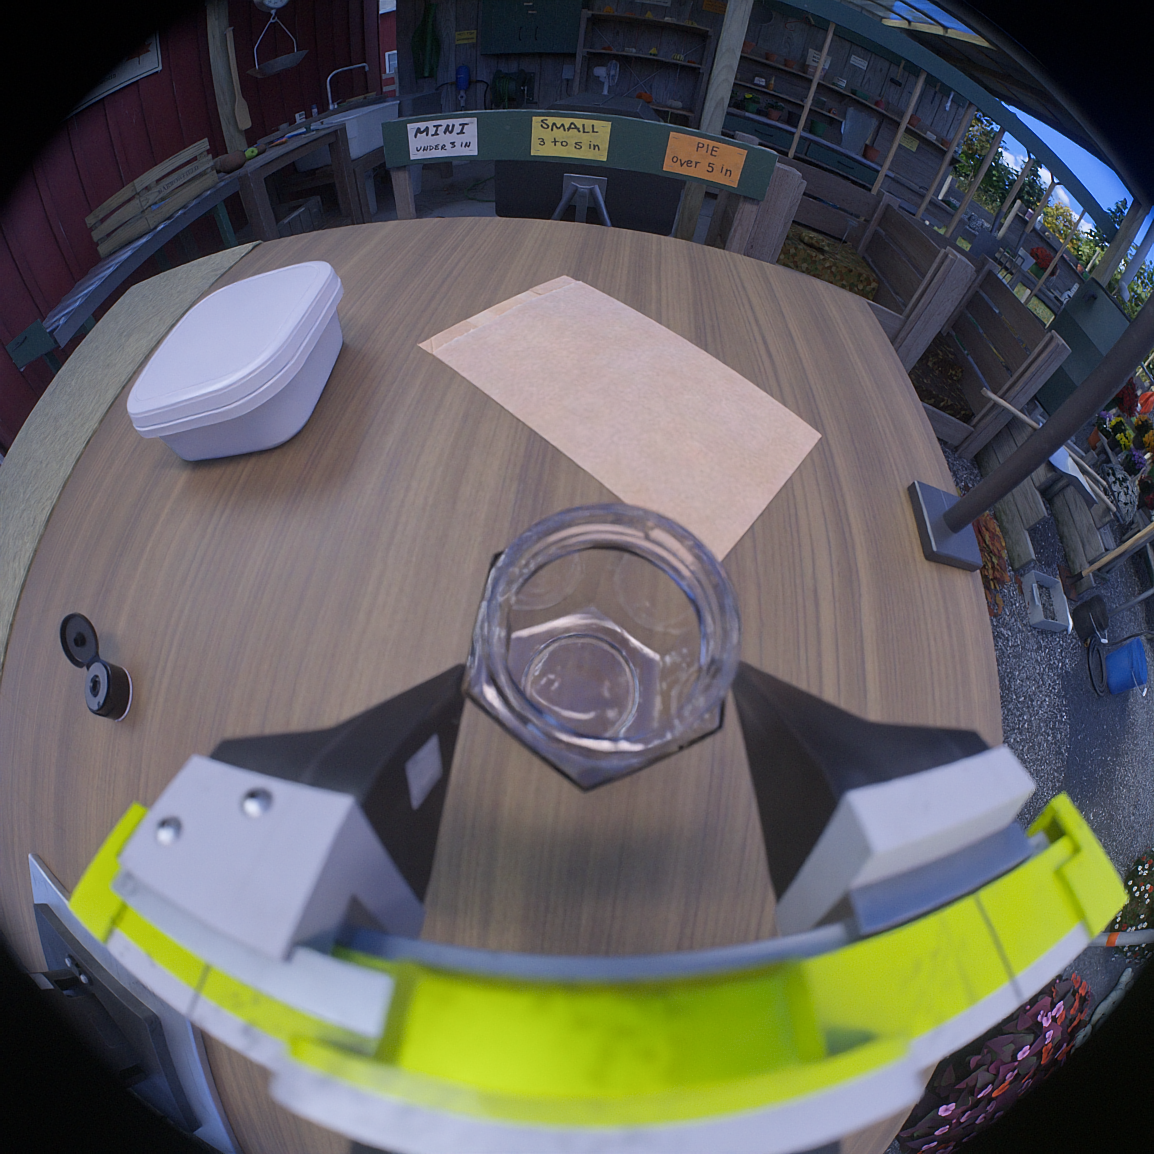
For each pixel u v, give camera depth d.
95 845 0.109
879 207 1.177
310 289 0.201
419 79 1.968
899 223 1.106
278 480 0.221
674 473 0.240
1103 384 0.093
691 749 0.182
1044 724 1.059
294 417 0.221
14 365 0.506
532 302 0.296
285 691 0.174
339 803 0.051
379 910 0.052
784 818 0.069
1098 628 1.113
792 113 1.814
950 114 1.226
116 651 0.164
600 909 0.150
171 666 0.168
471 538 0.215
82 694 0.147
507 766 0.173
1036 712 1.085
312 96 1.422
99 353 0.282
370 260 0.334
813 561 0.227
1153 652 1.317
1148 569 1.698
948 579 0.233
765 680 0.096
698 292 0.335
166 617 0.178
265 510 0.212
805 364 0.306
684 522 0.227
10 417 0.581
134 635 0.170
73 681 0.148
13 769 0.099
